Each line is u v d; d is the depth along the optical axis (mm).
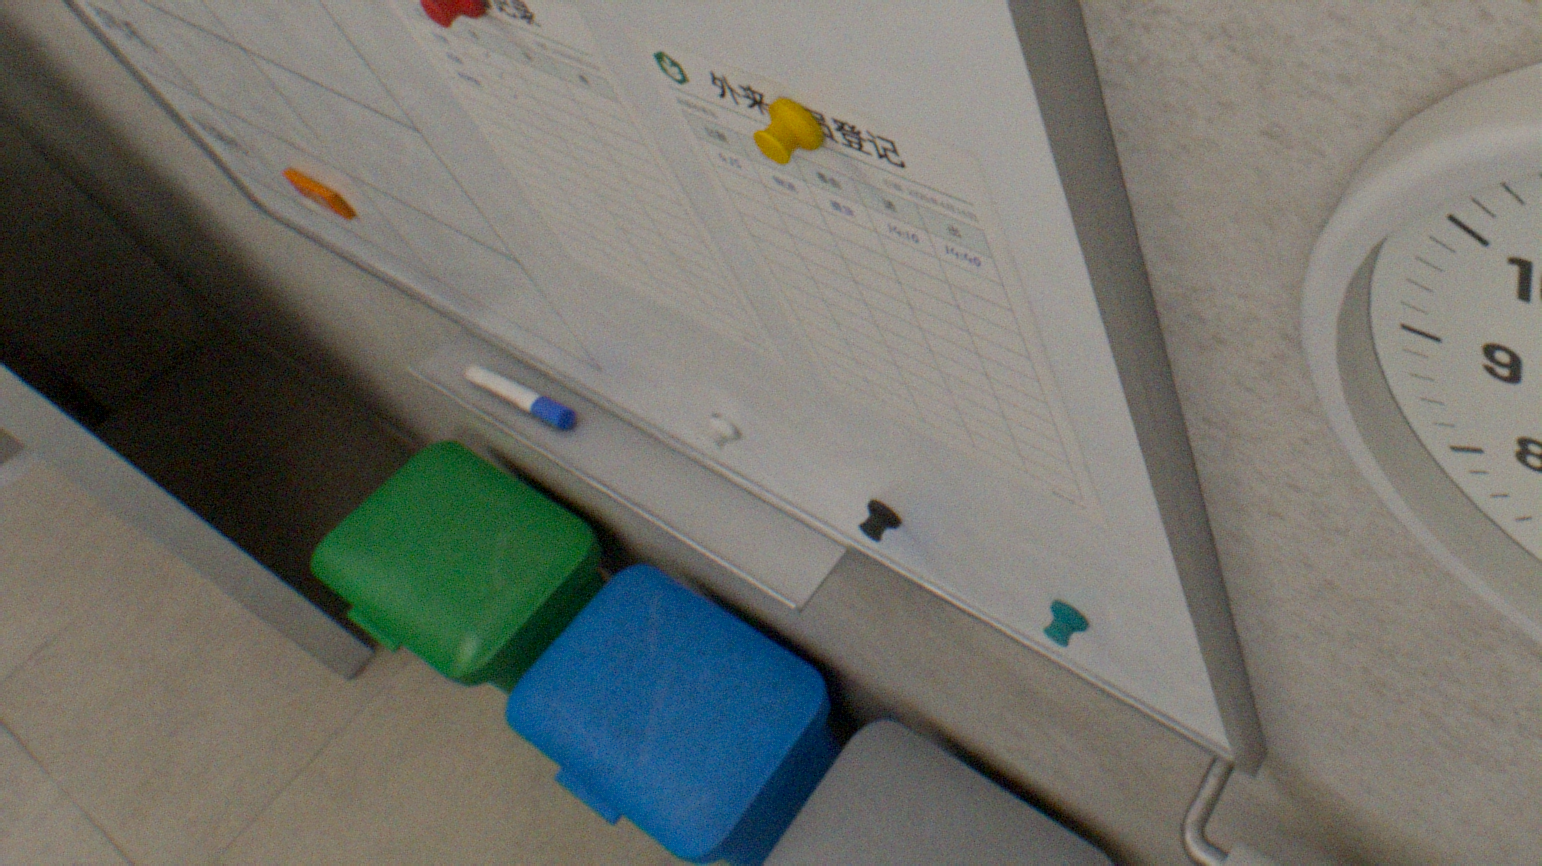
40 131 2019
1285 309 472
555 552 1553
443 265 1087
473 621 1492
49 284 2269
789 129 532
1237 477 587
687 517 1018
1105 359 544
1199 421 570
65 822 1835
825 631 1366
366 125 916
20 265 2225
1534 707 585
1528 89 297
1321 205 419
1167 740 947
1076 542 717
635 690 1409
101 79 1432
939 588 935
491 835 1761
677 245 735
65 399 2327
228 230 1683
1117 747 1039
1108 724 1006
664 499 1033
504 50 672
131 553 2166
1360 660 655
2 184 2175
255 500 2222
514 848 1745
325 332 1846
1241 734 778
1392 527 541
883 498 860
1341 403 405
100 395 2375
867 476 845
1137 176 464
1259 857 797
